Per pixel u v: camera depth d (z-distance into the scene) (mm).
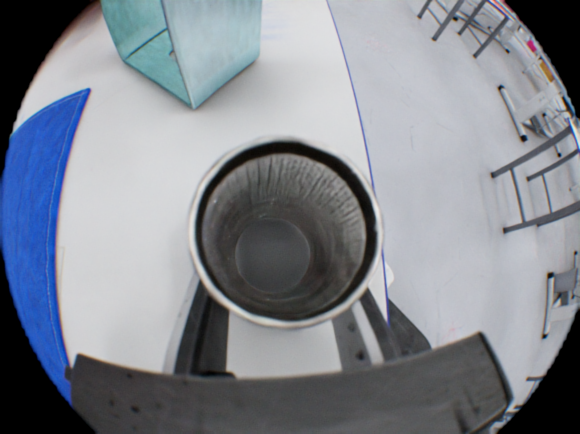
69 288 101
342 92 156
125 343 101
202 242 54
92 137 124
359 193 57
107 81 135
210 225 62
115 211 117
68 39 145
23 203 100
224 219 76
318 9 180
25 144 108
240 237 124
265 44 159
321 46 166
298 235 129
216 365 63
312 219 101
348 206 66
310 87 153
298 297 80
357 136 148
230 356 109
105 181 120
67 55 138
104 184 119
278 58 156
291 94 149
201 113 138
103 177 120
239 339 112
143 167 125
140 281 111
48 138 114
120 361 98
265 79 150
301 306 62
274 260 124
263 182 76
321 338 118
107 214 116
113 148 125
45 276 95
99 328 100
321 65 160
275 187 83
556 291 993
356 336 61
